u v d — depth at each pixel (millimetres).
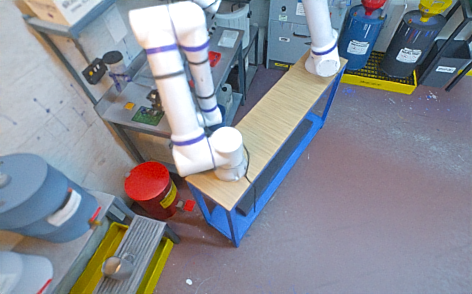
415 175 2405
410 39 2627
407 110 2871
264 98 1798
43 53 1250
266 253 2018
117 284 1506
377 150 2567
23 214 1055
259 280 1912
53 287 1237
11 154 1135
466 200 2267
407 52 2728
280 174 2248
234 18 2288
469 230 2124
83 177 1646
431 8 2429
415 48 2668
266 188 2158
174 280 1915
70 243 1342
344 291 1868
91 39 1478
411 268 1955
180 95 1106
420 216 2182
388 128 2726
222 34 2170
